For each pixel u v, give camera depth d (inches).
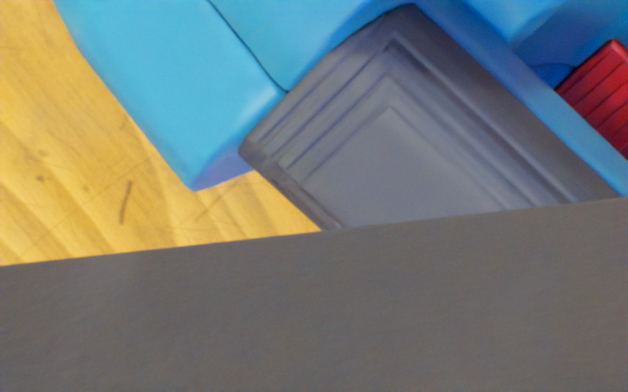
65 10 11.20
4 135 18.69
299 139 10.50
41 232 19.19
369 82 10.20
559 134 10.78
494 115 10.37
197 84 10.67
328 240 2.10
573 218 2.07
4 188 19.04
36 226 19.17
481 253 1.99
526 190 10.34
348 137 10.40
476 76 10.48
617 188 10.85
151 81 10.84
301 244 2.10
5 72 18.29
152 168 18.33
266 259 2.06
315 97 10.33
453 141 10.27
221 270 2.04
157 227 18.68
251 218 18.27
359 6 9.98
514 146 10.36
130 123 18.14
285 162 10.62
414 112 10.23
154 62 10.80
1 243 19.43
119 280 2.05
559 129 10.81
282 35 10.26
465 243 2.03
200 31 10.56
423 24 10.45
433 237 2.07
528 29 11.28
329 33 10.11
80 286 2.04
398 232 2.10
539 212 2.11
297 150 10.55
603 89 13.80
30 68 18.17
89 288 2.03
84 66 17.96
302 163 10.58
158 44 10.75
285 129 10.50
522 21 11.15
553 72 13.71
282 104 10.43
